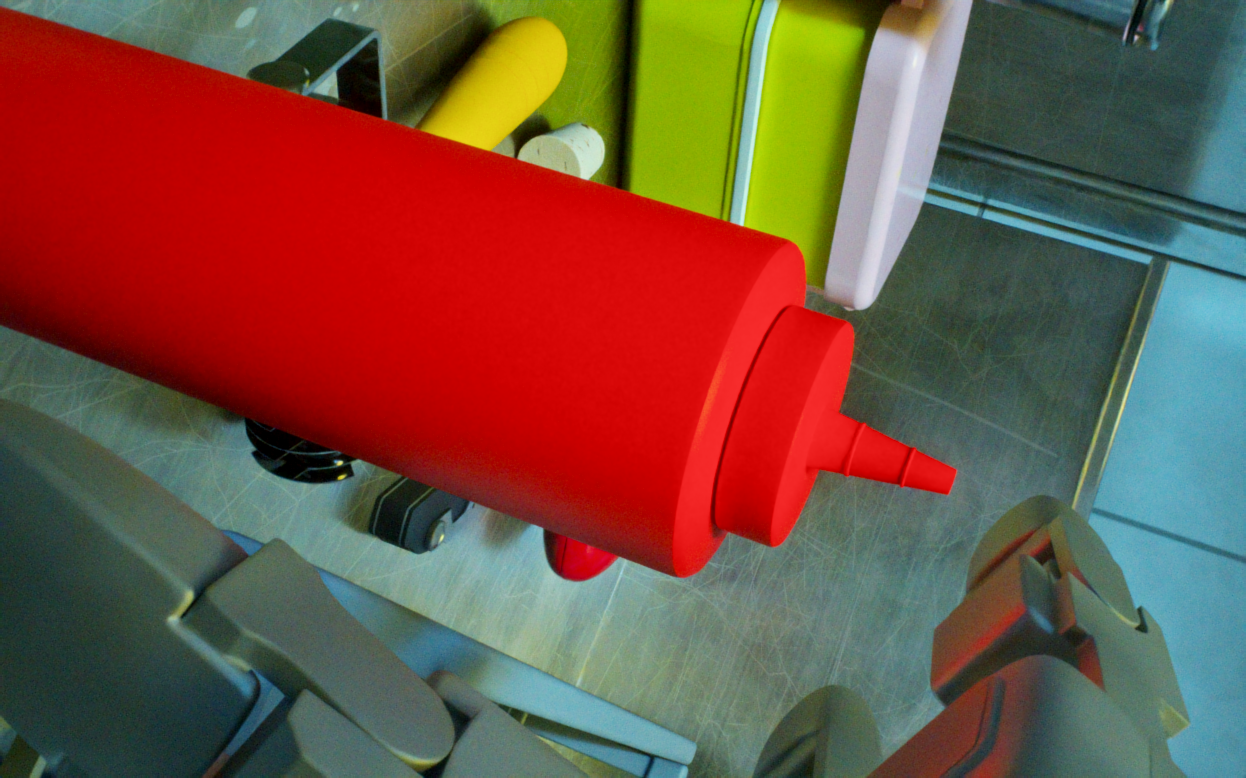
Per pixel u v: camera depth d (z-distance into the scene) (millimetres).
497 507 216
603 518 202
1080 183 823
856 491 844
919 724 798
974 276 871
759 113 563
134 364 230
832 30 532
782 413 196
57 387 306
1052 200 848
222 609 119
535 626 717
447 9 419
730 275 197
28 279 225
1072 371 842
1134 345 826
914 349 864
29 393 298
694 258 199
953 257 877
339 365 207
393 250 204
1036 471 828
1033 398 841
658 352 192
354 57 344
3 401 127
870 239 571
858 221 568
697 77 560
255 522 408
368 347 205
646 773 678
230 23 323
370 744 119
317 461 368
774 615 831
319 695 120
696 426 190
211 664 119
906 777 159
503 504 213
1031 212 883
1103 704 161
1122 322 845
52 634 122
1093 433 826
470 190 209
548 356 196
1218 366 845
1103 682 177
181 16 306
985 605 207
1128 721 162
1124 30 459
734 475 200
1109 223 848
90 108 222
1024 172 837
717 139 573
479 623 631
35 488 120
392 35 394
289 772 114
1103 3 455
